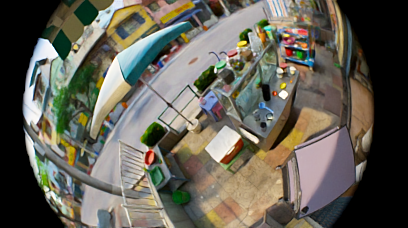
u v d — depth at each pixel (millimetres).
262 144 1251
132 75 598
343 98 758
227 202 1371
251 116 1184
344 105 714
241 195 1337
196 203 1604
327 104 1072
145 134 2399
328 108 1033
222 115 2507
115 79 673
